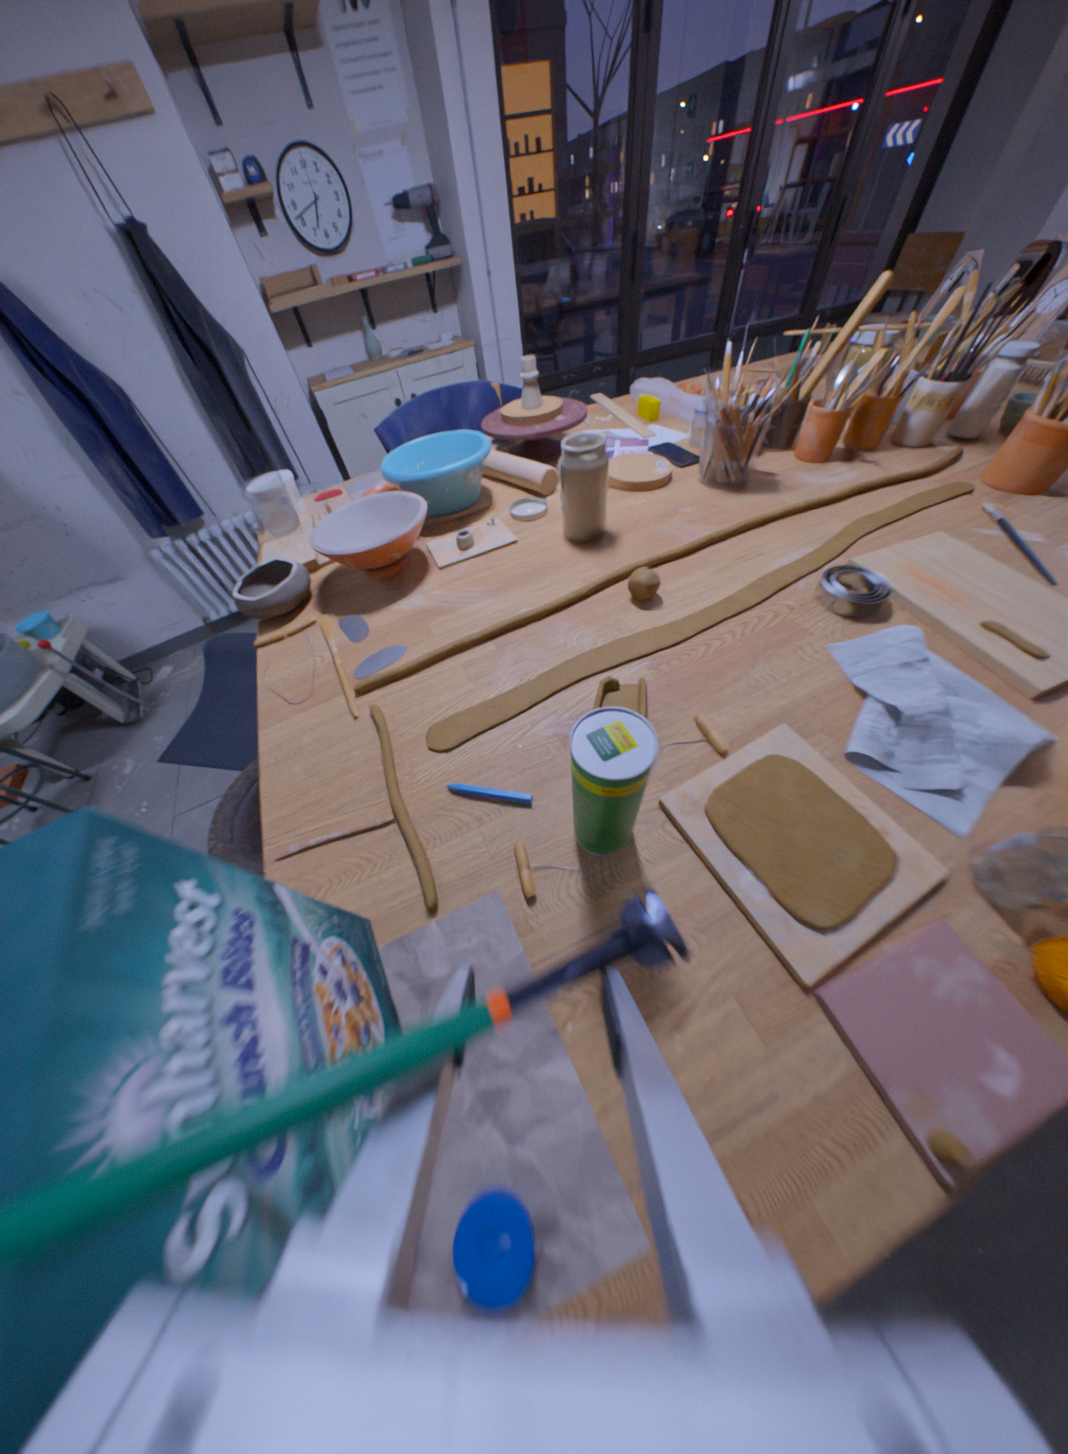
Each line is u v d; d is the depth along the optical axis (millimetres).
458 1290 255
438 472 767
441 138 1287
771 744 457
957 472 773
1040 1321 610
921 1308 640
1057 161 1765
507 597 696
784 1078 299
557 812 458
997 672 480
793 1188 263
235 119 1188
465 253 1496
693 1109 296
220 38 1067
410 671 612
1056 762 408
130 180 1057
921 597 553
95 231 1094
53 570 1653
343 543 764
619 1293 245
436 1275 260
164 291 1219
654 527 771
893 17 1498
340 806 499
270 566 786
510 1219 262
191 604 2020
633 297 1938
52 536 1570
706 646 573
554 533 801
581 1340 235
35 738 1910
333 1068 87
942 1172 248
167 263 1167
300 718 596
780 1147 276
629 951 150
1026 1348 597
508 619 636
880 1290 660
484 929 395
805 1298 59
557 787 476
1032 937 324
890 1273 670
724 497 809
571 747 294
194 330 1286
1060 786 393
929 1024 294
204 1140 71
